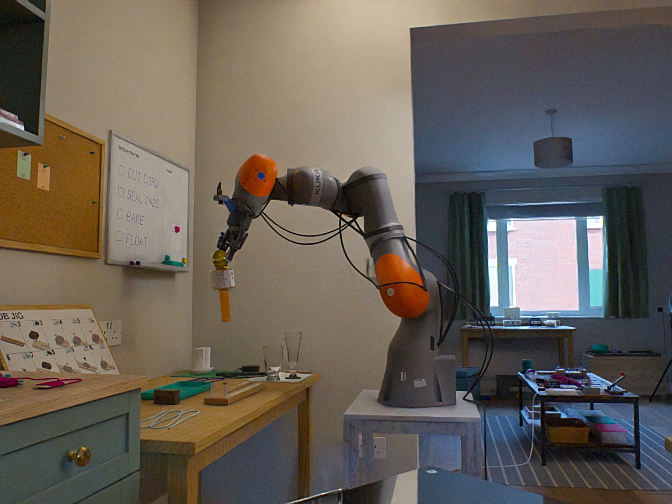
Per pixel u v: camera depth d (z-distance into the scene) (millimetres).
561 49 3453
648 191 6432
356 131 2469
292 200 1934
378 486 426
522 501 390
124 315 2015
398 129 2433
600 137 5334
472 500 394
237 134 2579
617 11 2307
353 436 1654
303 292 2455
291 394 1914
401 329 1891
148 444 1207
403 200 2403
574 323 6472
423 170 6692
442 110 4582
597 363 5985
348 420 1661
